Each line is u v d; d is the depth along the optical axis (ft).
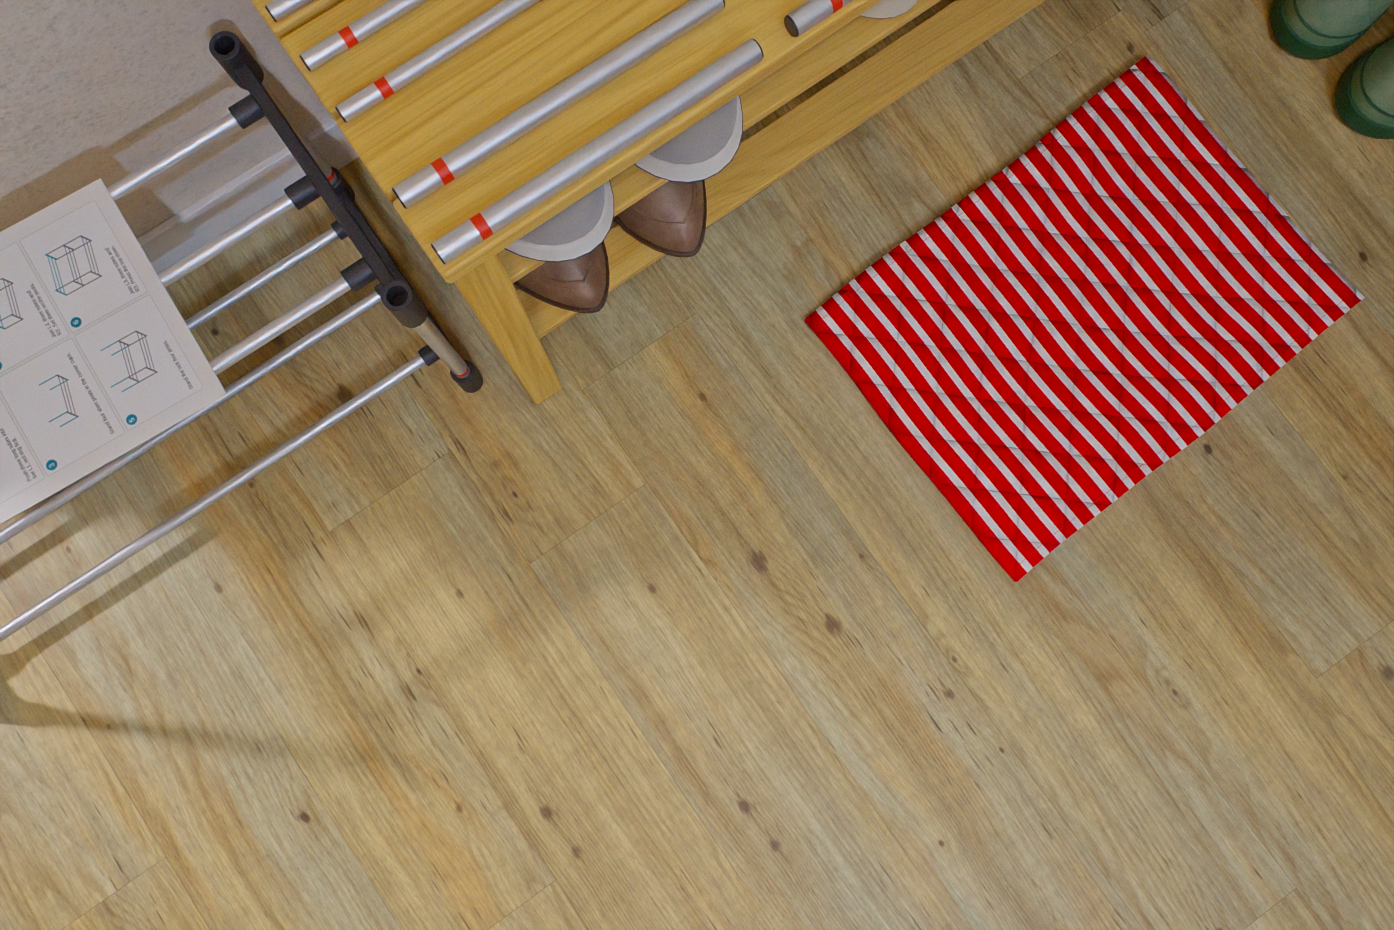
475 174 2.274
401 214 2.261
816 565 3.656
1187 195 3.840
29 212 3.104
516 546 3.646
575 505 3.671
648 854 3.506
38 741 3.524
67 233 2.791
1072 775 3.570
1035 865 3.525
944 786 3.556
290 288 3.764
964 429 3.697
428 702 3.564
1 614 3.581
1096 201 3.844
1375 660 3.645
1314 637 3.653
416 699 3.565
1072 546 3.683
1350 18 3.769
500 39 2.320
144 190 3.326
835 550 3.665
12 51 2.590
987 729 3.586
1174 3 3.987
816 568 3.655
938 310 3.769
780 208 3.842
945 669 3.613
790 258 3.816
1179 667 3.629
